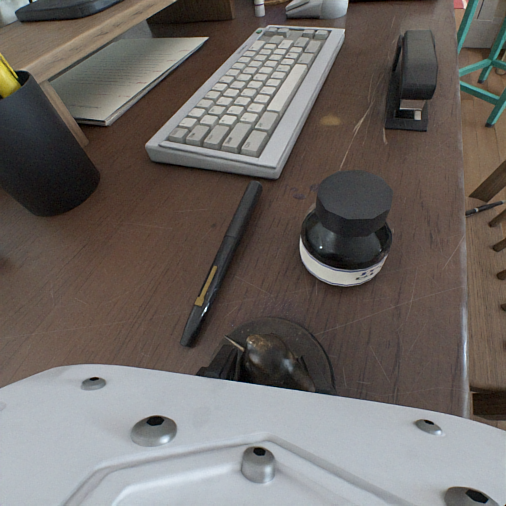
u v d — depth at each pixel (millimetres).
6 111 192
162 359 165
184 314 181
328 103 311
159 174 276
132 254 218
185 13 583
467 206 543
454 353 144
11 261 233
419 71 238
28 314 198
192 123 271
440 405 132
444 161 230
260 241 207
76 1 339
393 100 286
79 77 454
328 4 466
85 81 438
